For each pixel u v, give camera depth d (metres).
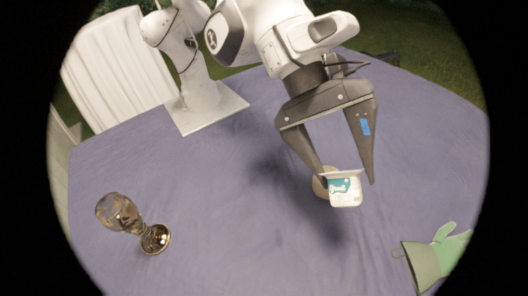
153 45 0.568
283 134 0.314
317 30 0.204
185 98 0.769
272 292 0.375
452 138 0.630
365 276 0.380
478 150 0.580
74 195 0.559
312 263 0.409
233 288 0.384
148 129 0.768
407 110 0.751
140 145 0.705
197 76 0.710
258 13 0.227
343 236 0.444
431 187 0.509
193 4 0.557
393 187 0.521
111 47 1.118
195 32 0.634
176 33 0.576
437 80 2.276
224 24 0.255
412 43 3.214
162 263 0.422
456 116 0.711
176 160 0.642
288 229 0.466
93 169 0.636
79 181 0.600
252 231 0.468
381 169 0.566
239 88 0.938
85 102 1.216
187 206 0.523
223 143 0.684
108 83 1.194
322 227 0.463
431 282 0.330
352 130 0.247
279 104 0.826
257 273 0.403
